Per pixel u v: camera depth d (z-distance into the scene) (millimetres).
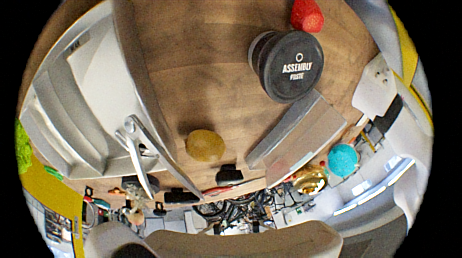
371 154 3297
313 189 433
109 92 99
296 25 82
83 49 52
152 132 158
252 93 158
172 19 76
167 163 135
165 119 154
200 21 84
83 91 81
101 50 65
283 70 90
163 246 84
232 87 145
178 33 87
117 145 154
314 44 73
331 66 145
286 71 91
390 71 97
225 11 81
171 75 116
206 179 317
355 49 117
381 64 121
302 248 66
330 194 5328
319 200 5201
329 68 147
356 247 573
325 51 123
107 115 116
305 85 106
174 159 159
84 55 57
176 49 98
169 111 147
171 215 4596
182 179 144
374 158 3108
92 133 123
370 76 151
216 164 269
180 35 89
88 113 101
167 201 281
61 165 110
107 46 66
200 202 491
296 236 84
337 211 4447
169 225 4470
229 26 93
